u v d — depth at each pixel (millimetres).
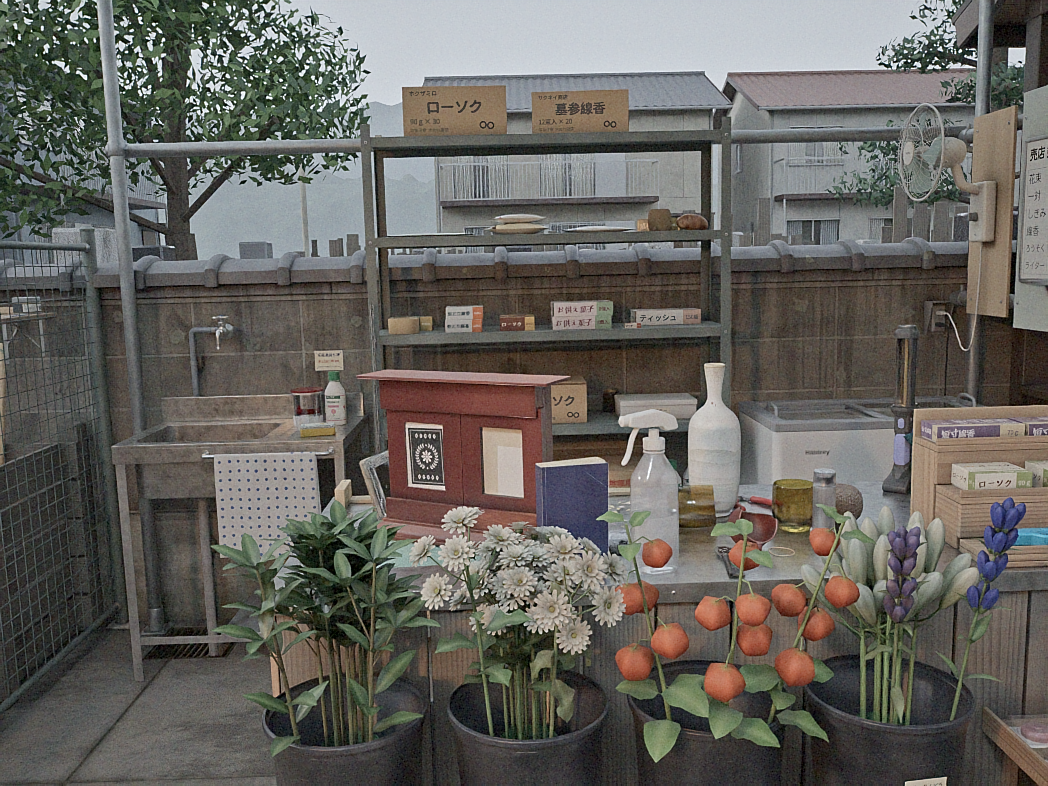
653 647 1158
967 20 3487
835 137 3315
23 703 2902
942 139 2915
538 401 1532
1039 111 2797
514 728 1338
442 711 1447
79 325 3417
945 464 1605
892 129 3318
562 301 3193
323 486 3525
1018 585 1433
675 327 3066
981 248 3121
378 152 3257
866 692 1423
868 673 1422
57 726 2749
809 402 3345
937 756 1221
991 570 1142
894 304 3482
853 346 3502
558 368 3485
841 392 3524
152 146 3260
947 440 1600
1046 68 3200
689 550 1574
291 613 1234
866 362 3512
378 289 3406
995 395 3541
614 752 1464
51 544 3000
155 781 2440
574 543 1071
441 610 1424
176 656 3248
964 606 1445
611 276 3421
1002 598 1445
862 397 3529
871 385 3524
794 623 1442
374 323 2998
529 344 3471
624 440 3531
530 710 1414
